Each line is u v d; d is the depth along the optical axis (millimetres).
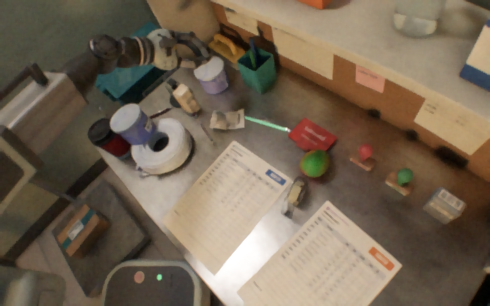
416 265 557
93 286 1375
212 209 712
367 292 553
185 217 716
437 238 571
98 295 1428
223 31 1006
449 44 345
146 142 801
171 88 865
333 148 723
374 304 541
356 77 686
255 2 468
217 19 969
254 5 465
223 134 817
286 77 870
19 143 363
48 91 401
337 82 757
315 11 426
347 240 610
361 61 371
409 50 354
